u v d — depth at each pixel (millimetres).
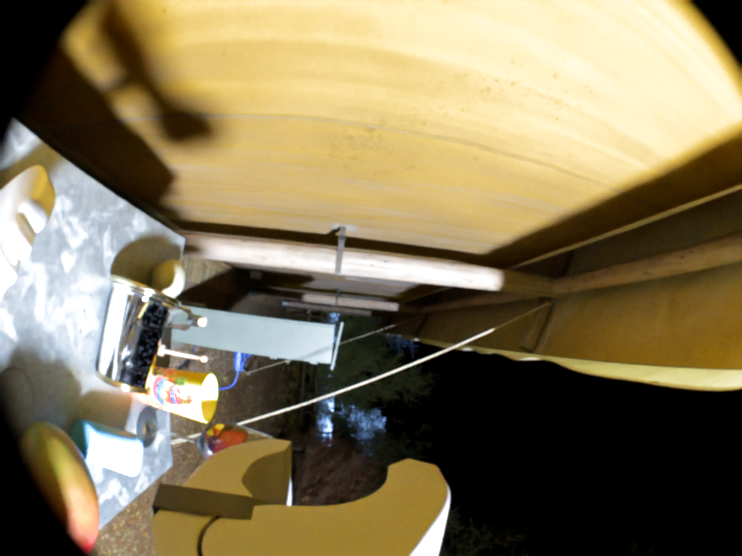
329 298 3876
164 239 472
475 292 2995
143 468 375
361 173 909
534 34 354
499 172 808
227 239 1293
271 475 116
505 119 580
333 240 1715
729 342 545
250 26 370
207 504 65
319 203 1178
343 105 592
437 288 3236
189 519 57
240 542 55
